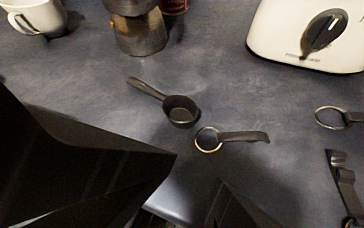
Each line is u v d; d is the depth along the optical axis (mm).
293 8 222
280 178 184
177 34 346
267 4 243
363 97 241
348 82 256
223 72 279
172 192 179
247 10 386
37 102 254
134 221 175
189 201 174
